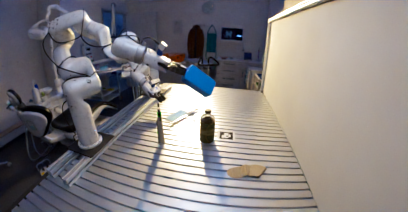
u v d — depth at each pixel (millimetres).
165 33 3833
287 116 894
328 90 498
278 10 2633
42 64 2126
